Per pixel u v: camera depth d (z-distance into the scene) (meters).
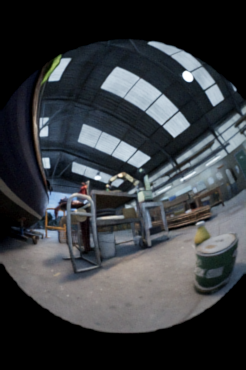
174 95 2.686
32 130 0.277
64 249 1.001
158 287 0.220
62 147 5.754
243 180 1.979
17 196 0.359
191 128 4.219
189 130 4.387
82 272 0.411
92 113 3.893
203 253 0.155
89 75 1.779
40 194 0.791
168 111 3.662
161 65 1.086
